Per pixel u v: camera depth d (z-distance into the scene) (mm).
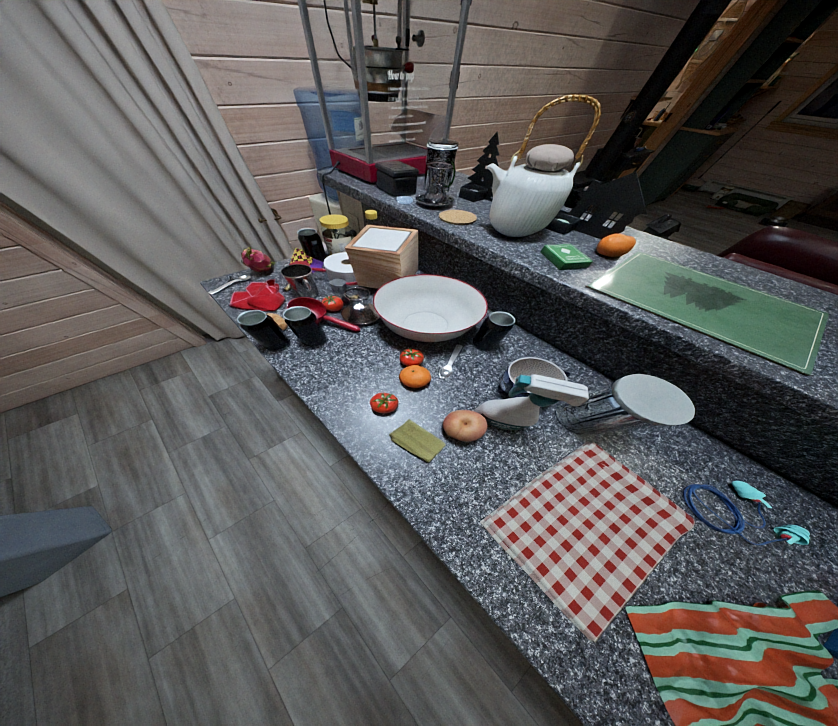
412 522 376
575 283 462
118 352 1385
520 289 573
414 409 491
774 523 396
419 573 984
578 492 406
